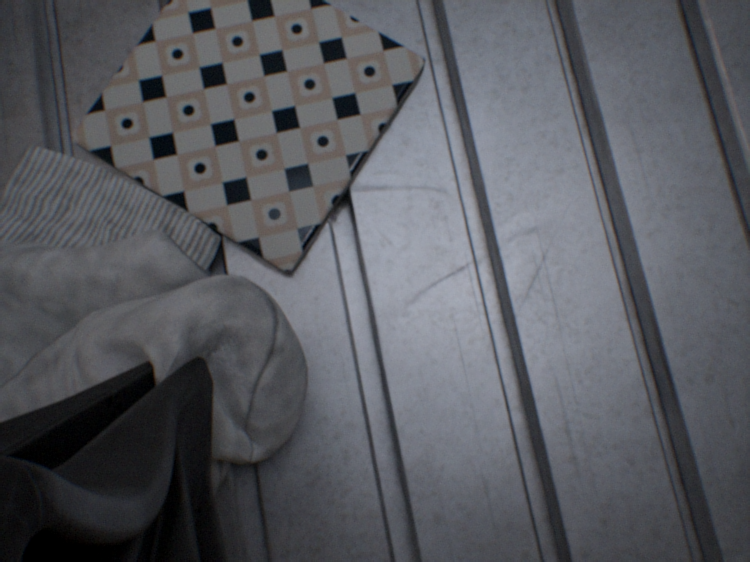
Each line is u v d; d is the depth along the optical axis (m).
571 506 0.212
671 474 0.225
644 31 0.241
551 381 0.218
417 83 0.237
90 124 0.225
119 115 0.225
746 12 0.242
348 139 0.224
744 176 0.235
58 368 0.183
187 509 0.109
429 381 0.218
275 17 0.232
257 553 0.220
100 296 0.193
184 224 0.218
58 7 0.242
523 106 0.236
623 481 0.213
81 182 0.224
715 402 0.217
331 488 0.212
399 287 0.224
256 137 0.224
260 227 0.219
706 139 0.233
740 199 0.240
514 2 0.243
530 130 0.234
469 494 0.212
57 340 0.188
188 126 0.225
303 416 0.216
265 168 0.222
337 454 0.214
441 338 0.221
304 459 0.214
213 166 0.222
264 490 0.212
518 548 0.209
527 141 0.233
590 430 0.216
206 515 0.129
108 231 0.221
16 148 0.233
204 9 0.232
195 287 0.146
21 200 0.223
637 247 0.227
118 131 0.224
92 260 0.190
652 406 0.218
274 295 0.223
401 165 0.232
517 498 0.212
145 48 0.230
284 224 0.219
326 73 0.228
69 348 0.178
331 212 0.224
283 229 0.218
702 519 0.215
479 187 0.234
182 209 0.219
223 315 0.144
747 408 0.217
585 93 0.243
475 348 0.220
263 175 0.222
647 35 0.240
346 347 0.220
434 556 0.209
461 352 0.220
